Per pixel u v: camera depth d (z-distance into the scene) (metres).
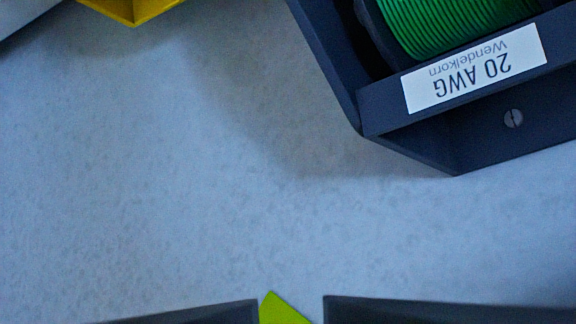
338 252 0.309
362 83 0.220
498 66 0.186
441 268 0.280
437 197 0.286
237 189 0.348
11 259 0.446
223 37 0.372
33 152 0.453
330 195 0.316
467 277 0.273
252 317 0.083
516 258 0.264
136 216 0.387
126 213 0.392
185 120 0.378
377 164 0.305
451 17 0.207
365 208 0.305
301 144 0.331
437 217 0.285
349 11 0.230
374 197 0.303
